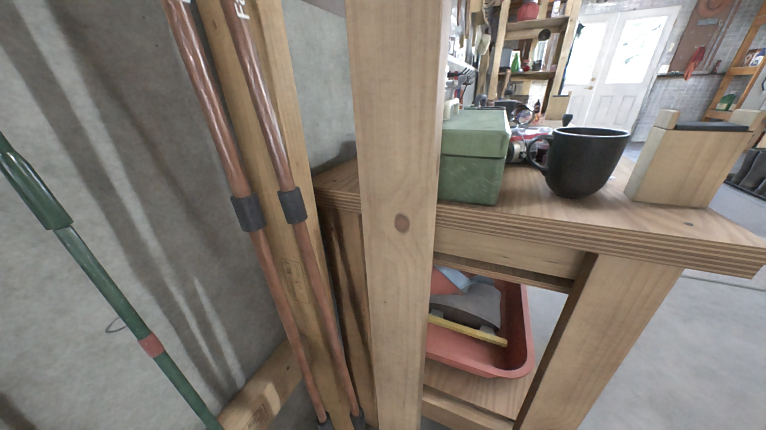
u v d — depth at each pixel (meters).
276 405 0.465
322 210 0.507
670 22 4.012
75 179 0.223
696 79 4.144
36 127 0.199
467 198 0.370
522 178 0.470
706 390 0.942
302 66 0.446
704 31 3.993
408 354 0.414
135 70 0.247
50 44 0.199
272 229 0.408
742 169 2.652
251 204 0.237
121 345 0.272
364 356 0.689
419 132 0.247
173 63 0.274
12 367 0.207
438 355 0.726
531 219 0.337
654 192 0.353
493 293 0.977
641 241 0.299
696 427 0.843
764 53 3.502
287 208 0.259
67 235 0.136
